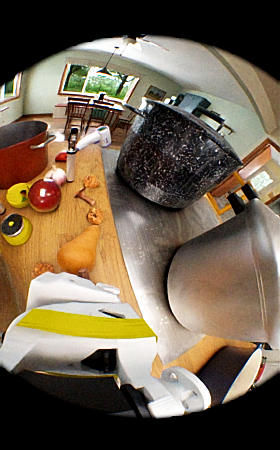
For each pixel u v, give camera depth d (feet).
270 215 0.386
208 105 5.893
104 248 0.822
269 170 9.133
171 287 0.744
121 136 8.517
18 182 0.642
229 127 5.037
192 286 0.591
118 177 1.213
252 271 0.333
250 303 0.293
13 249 0.511
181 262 0.778
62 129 5.970
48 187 0.586
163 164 0.805
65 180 0.868
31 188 0.534
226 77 1.782
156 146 0.725
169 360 0.522
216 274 0.486
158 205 1.259
